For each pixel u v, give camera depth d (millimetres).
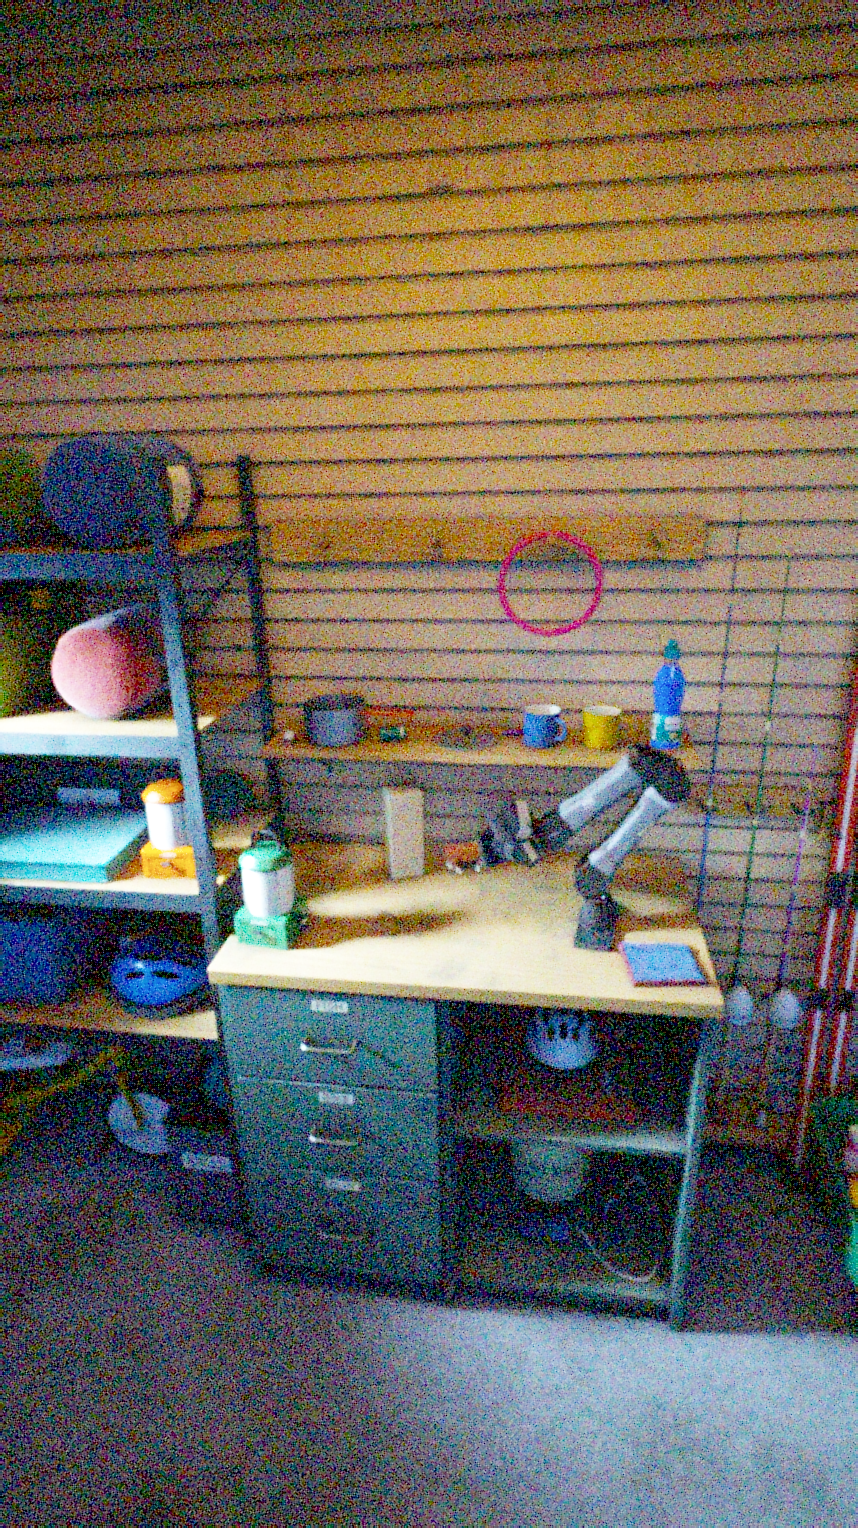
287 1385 1679
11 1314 1831
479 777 2004
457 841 2075
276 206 1653
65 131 1655
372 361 1724
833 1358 1706
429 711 1968
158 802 1671
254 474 1836
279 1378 1692
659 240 1578
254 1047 1642
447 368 1706
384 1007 1565
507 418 1718
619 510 1751
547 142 1550
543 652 1882
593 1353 1725
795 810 1862
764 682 1827
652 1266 1822
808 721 1848
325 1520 1463
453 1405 1637
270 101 1590
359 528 1818
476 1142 2162
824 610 1760
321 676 1978
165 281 1724
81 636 1572
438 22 1507
